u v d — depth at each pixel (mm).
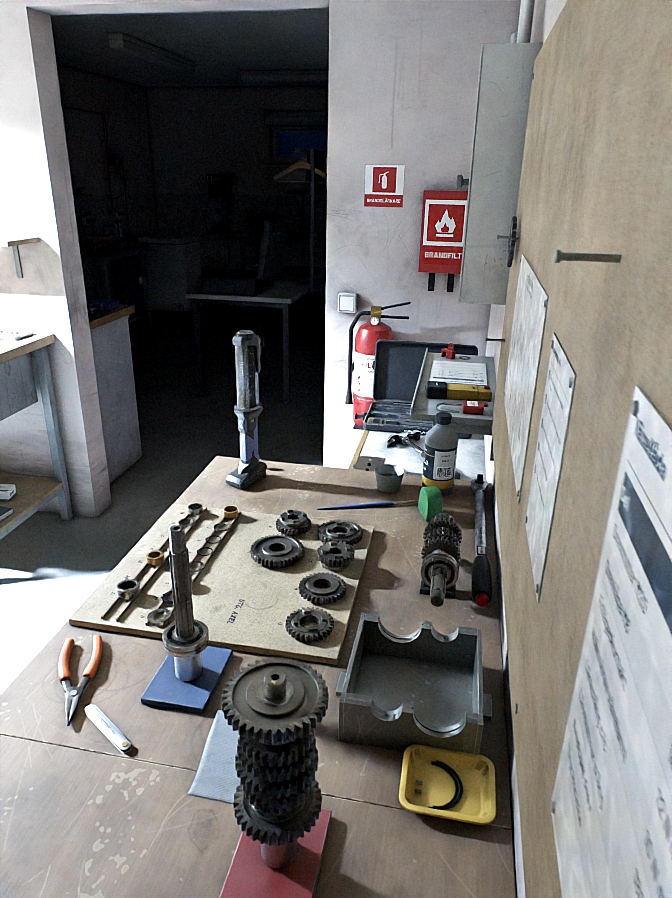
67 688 898
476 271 1437
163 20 4016
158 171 7600
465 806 747
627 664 304
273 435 4215
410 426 2078
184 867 680
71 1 2344
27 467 3157
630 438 333
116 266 6690
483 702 888
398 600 1110
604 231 450
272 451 3975
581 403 476
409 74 2222
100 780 775
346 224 2446
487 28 2130
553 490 553
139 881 666
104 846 700
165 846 701
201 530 1291
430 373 1770
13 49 2444
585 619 402
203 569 1166
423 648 957
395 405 2278
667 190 314
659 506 279
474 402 1500
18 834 711
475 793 763
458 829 724
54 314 2822
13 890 656
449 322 2507
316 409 4688
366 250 2467
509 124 1319
